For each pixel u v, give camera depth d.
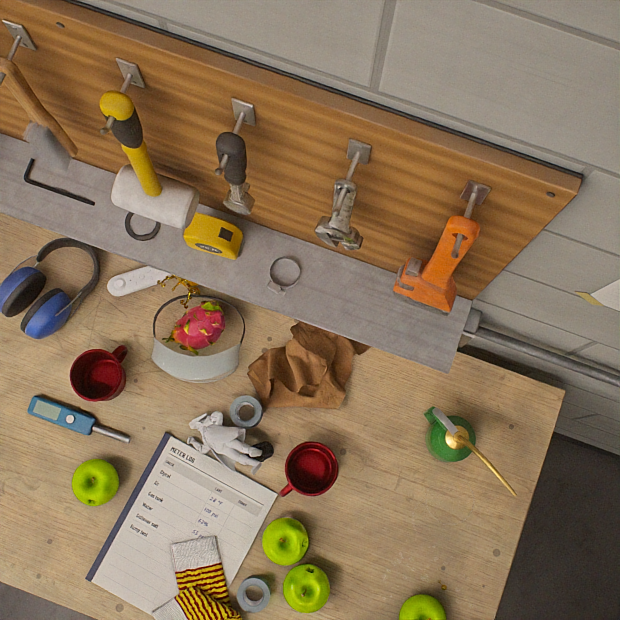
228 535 1.617
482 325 1.551
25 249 1.718
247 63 0.844
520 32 0.638
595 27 0.599
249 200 1.069
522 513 1.631
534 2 0.597
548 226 0.985
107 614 1.603
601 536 2.498
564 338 1.433
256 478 1.643
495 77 0.713
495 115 0.776
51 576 1.615
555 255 1.068
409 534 1.626
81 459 1.650
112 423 1.661
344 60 0.779
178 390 1.671
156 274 1.686
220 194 1.263
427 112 0.819
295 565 1.617
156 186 1.133
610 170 0.798
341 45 0.754
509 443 1.653
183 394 1.670
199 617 1.563
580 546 2.494
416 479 1.642
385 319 1.318
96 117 1.122
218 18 0.788
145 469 1.637
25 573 1.616
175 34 0.849
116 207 1.348
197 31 0.828
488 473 1.644
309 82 0.841
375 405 1.666
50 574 1.615
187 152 1.128
